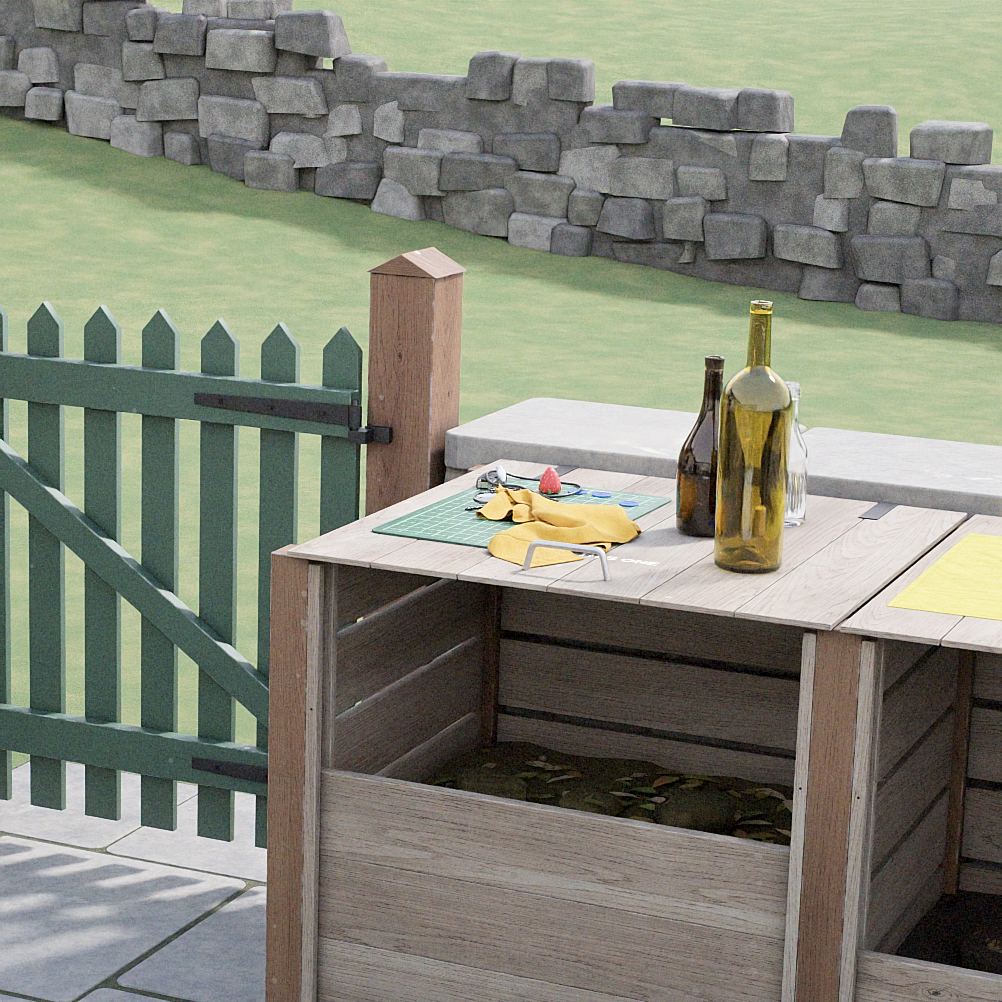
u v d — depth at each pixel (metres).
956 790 3.970
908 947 3.765
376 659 3.863
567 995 3.553
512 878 3.554
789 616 3.290
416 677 4.015
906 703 3.631
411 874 3.617
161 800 4.640
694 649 4.123
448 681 4.129
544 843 3.524
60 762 4.714
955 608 3.355
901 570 3.580
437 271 4.267
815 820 3.338
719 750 4.138
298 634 3.596
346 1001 3.699
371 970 3.672
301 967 3.698
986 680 3.939
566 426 4.383
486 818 3.553
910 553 3.660
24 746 4.701
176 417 4.444
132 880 4.581
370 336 4.306
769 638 4.068
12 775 5.126
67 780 5.107
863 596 3.406
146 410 4.465
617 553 3.602
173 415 4.445
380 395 4.319
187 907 4.462
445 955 3.619
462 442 4.276
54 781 4.727
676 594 3.384
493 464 4.188
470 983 3.611
